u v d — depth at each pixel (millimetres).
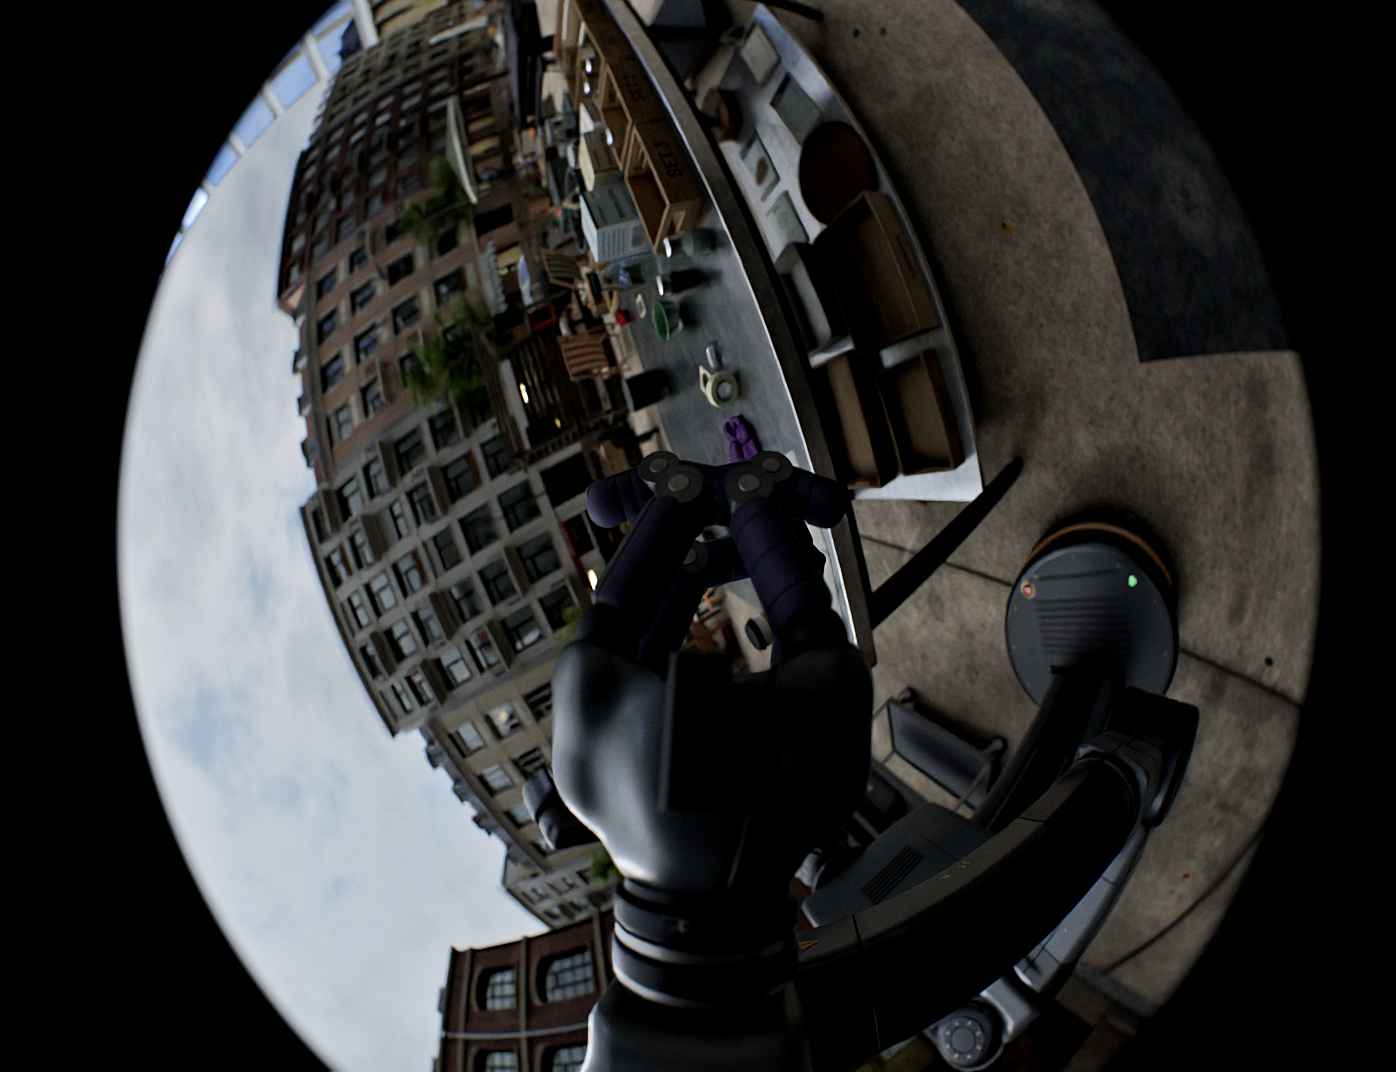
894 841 446
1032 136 311
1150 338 301
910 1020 60
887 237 633
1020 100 264
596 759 85
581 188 652
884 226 628
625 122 435
